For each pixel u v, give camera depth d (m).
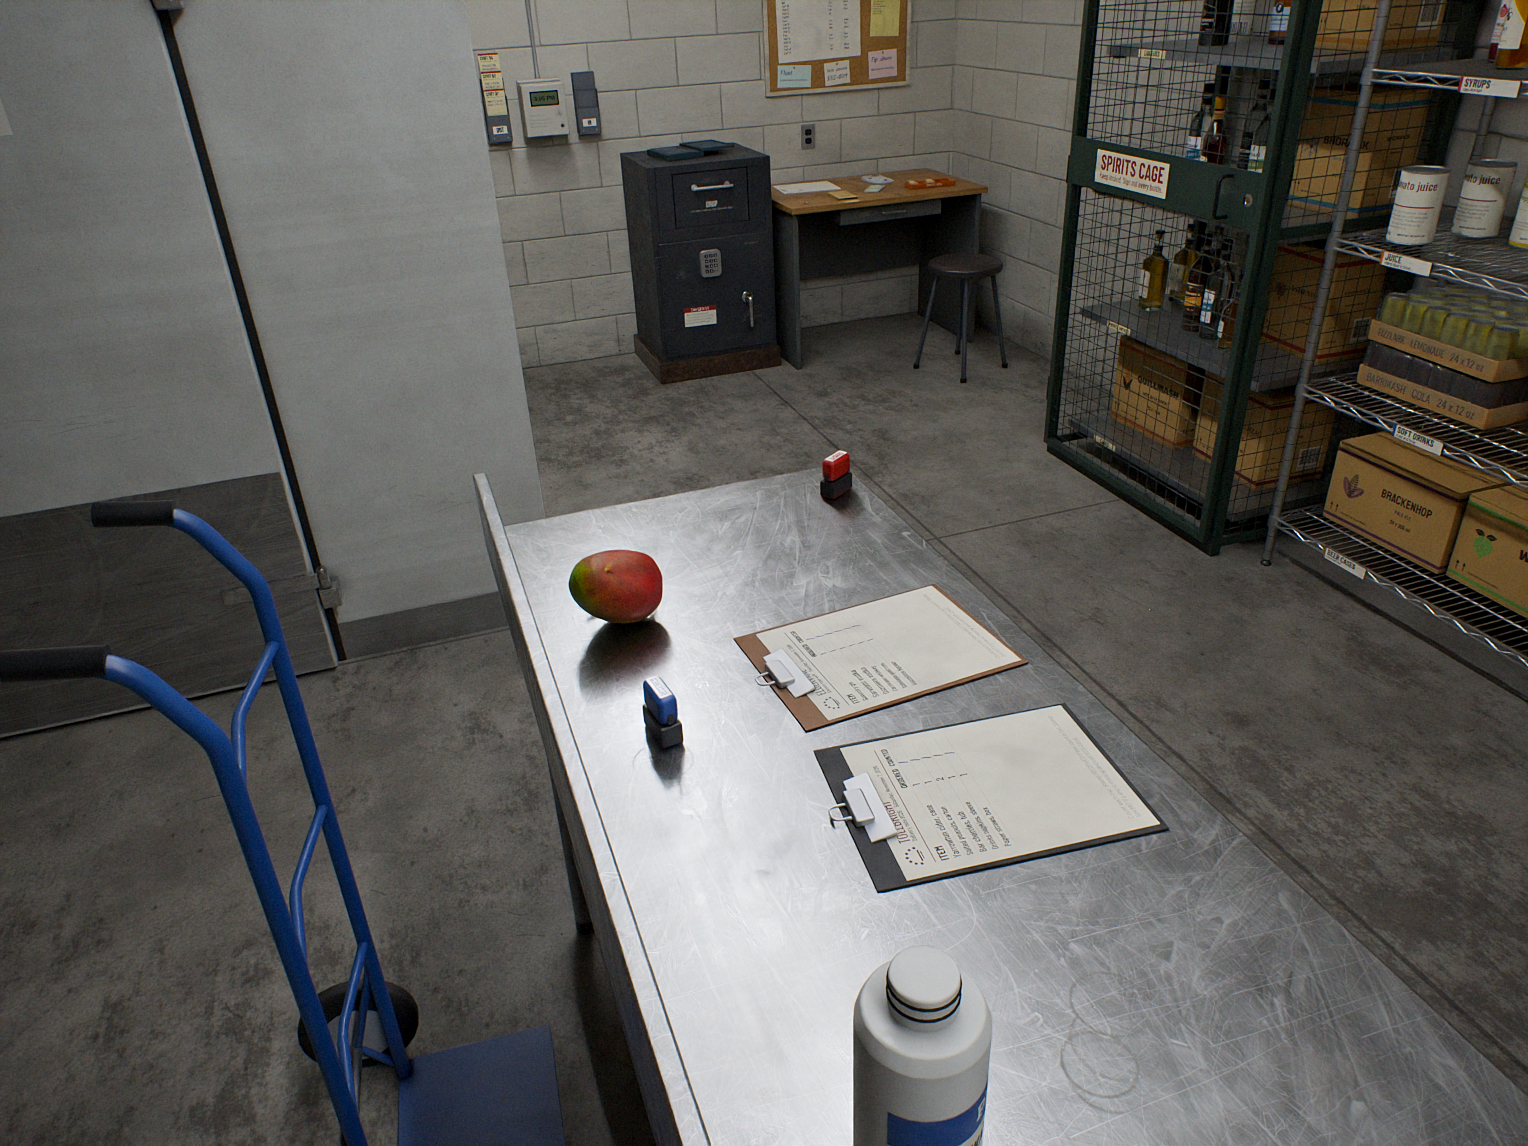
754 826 1.151
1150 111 4.155
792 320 5.093
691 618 1.524
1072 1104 0.860
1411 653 2.933
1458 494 2.846
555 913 2.247
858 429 4.489
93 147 2.323
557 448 4.442
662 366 5.029
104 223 2.392
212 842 2.476
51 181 2.325
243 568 1.408
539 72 4.779
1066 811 1.147
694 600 1.567
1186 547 3.498
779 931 1.025
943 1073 0.601
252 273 2.592
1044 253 5.004
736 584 1.602
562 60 4.788
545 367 5.362
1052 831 1.122
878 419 4.577
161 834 2.506
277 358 2.696
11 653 1.035
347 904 1.703
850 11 5.094
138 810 2.583
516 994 2.072
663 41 4.893
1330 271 2.930
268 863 1.218
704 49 4.967
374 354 2.770
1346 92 3.030
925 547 1.679
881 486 3.996
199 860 2.426
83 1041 2.019
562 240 5.136
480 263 2.758
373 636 3.117
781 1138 0.845
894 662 1.402
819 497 1.850
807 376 5.087
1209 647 2.997
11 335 2.428
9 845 2.495
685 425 4.607
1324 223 2.994
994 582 3.354
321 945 2.197
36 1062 1.984
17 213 2.330
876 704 1.325
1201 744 2.636
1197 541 3.480
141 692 1.078
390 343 2.771
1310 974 0.958
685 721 1.317
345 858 1.665
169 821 2.544
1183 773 2.546
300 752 1.558
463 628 3.203
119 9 2.232
